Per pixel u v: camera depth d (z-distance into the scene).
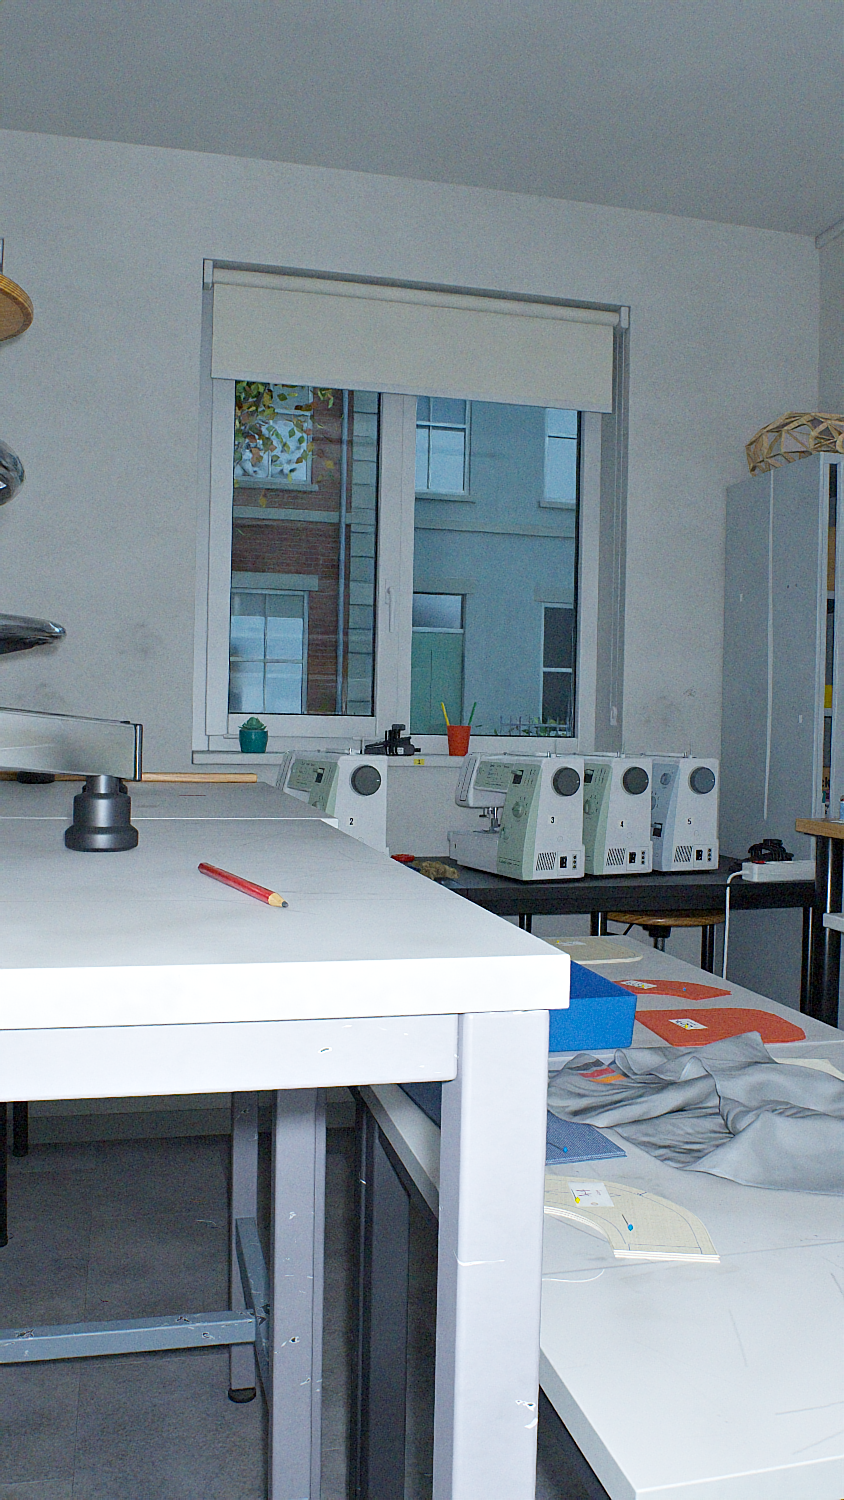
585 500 3.516
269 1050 0.497
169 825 1.087
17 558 2.940
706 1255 0.784
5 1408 1.812
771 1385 0.632
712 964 3.329
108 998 0.467
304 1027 0.501
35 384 2.940
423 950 0.517
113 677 3.004
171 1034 0.487
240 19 2.426
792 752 3.026
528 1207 0.519
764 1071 1.091
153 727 3.031
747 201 3.241
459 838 2.936
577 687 3.539
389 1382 1.177
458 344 3.255
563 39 2.479
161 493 3.022
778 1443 0.578
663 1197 0.893
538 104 2.754
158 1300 2.184
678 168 3.059
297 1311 1.156
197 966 0.476
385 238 3.148
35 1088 0.474
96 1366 1.947
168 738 3.041
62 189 2.943
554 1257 0.788
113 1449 1.719
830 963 2.595
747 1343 0.677
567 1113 1.060
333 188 3.111
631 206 3.299
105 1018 0.467
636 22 2.407
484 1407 0.516
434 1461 0.547
